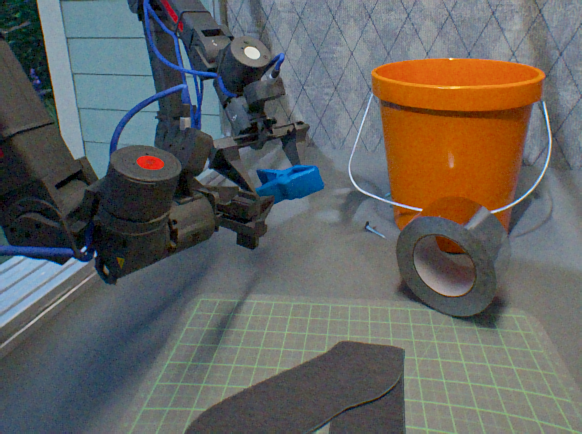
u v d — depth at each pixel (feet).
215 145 1.940
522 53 3.167
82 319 1.913
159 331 1.817
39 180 1.280
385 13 3.403
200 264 2.250
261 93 1.915
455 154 2.073
